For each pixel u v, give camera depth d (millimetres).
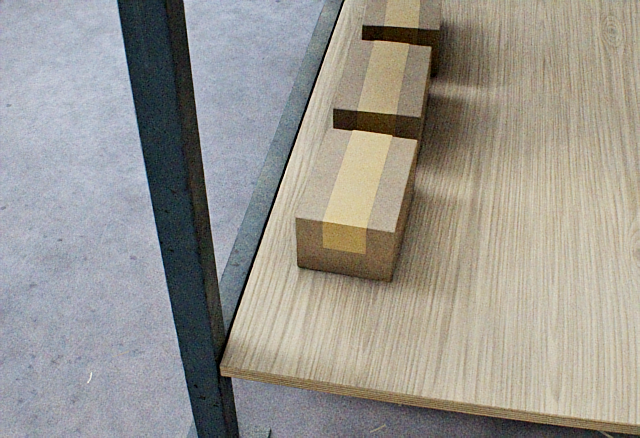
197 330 914
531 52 1365
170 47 684
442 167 1173
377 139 1088
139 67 701
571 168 1170
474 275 1037
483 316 993
